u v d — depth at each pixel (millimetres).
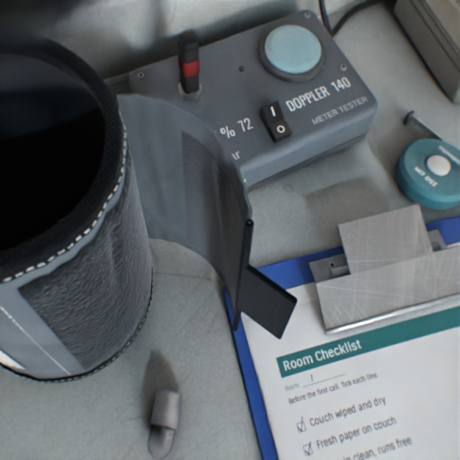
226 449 254
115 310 227
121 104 201
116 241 196
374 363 276
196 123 196
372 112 328
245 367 271
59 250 161
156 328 282
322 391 266
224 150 189
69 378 259
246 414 262
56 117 230
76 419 257
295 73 332
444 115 372
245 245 185
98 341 233
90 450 251
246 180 309
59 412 258
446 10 359
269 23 360
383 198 334
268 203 327
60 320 195
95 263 184
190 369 272
